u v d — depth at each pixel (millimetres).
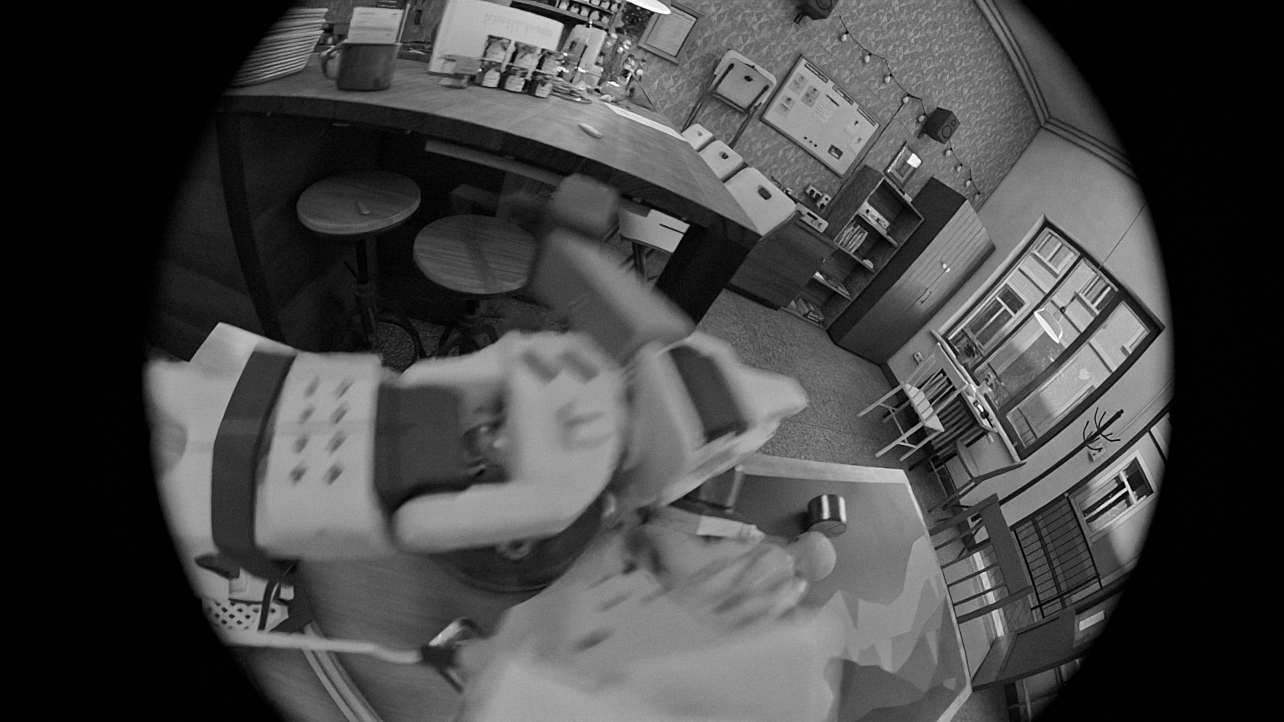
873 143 2104
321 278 671
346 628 164
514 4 1407
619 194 477
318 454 55
